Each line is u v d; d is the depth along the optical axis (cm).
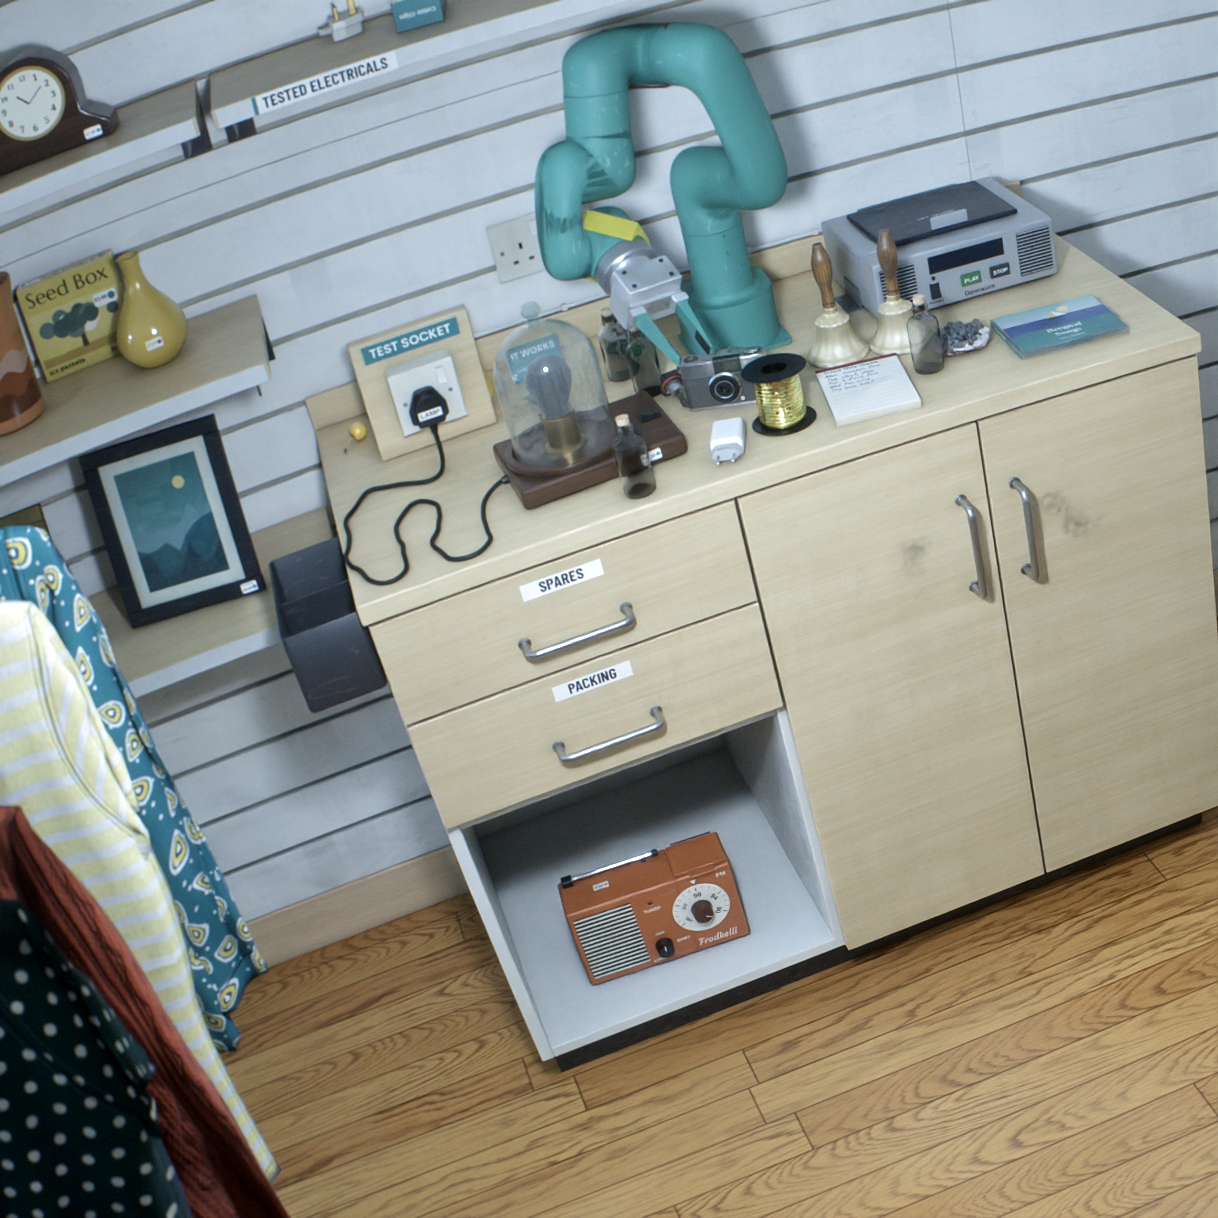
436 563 204.1
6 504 221.0
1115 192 276.8
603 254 211.8
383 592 200.3
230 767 259.6
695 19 232.4
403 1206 239.8
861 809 248.2
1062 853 269.5
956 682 243.9
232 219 217.1
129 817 129.5
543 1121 250.8
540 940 266.1
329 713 263.1
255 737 259.1
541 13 200.3
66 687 121.5
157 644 220.9
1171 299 292.2
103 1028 96.9
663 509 210.3
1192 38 267.4
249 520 241.0
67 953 101.9
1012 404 224.2
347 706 264.0
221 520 222.9
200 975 152.3
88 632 132.5
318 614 208.9
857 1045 258.0
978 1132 243.7
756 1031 261.7
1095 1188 234.7
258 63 203.2
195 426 216.3
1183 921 272.2
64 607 130.1
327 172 220.2
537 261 240.5
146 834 131.5
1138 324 234.4
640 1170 242.7
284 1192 242.8
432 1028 267.1
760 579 221.8
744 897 269.8
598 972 255.6
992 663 244.9
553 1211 237.9
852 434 217.6
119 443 214.6
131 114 195.7
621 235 212.3
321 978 277.7
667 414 227.4
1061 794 263.2
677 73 206.3
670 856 255.7
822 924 263.8
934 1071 253.0
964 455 225.4
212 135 209.5
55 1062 96.2
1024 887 279.6
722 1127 247.8
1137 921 273.0
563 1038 249.7
